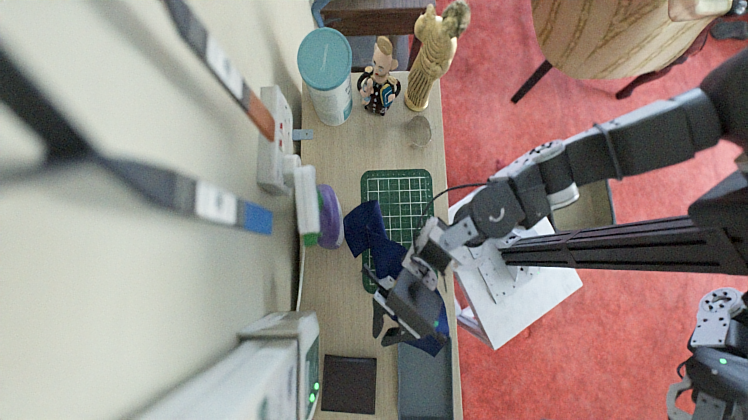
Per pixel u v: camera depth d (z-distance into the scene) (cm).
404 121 62.3
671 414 40.2
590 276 140.4
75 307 14.9
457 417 53.1
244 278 35.7
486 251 36.4
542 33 129.8
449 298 56.4
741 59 27.4
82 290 15.3
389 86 54.3
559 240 66.6
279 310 49.9
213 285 28.4
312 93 51.4
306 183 32.6
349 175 60.4
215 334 28.6
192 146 25.4
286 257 55.1
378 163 60.8
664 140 31.7
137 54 19.4
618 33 105.2
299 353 33.0
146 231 19.8
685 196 146.8
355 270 57.3
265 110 30.9
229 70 23.4
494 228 35.4
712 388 38.9
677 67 158.4
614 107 154.5
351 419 53.0
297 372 32.8
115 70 17.6
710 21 103.7
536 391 132.1
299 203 32.1
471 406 131.0
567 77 157.3
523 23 162.5
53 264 13.9
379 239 55.9
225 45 32.0
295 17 67.1
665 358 134.5
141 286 19.3
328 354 54.7
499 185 36.7
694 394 39.8
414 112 62.6
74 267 14.9
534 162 38.1
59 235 14.2
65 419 14.3
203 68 27.5
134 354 18.6
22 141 12.7
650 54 115.6
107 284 16.8
